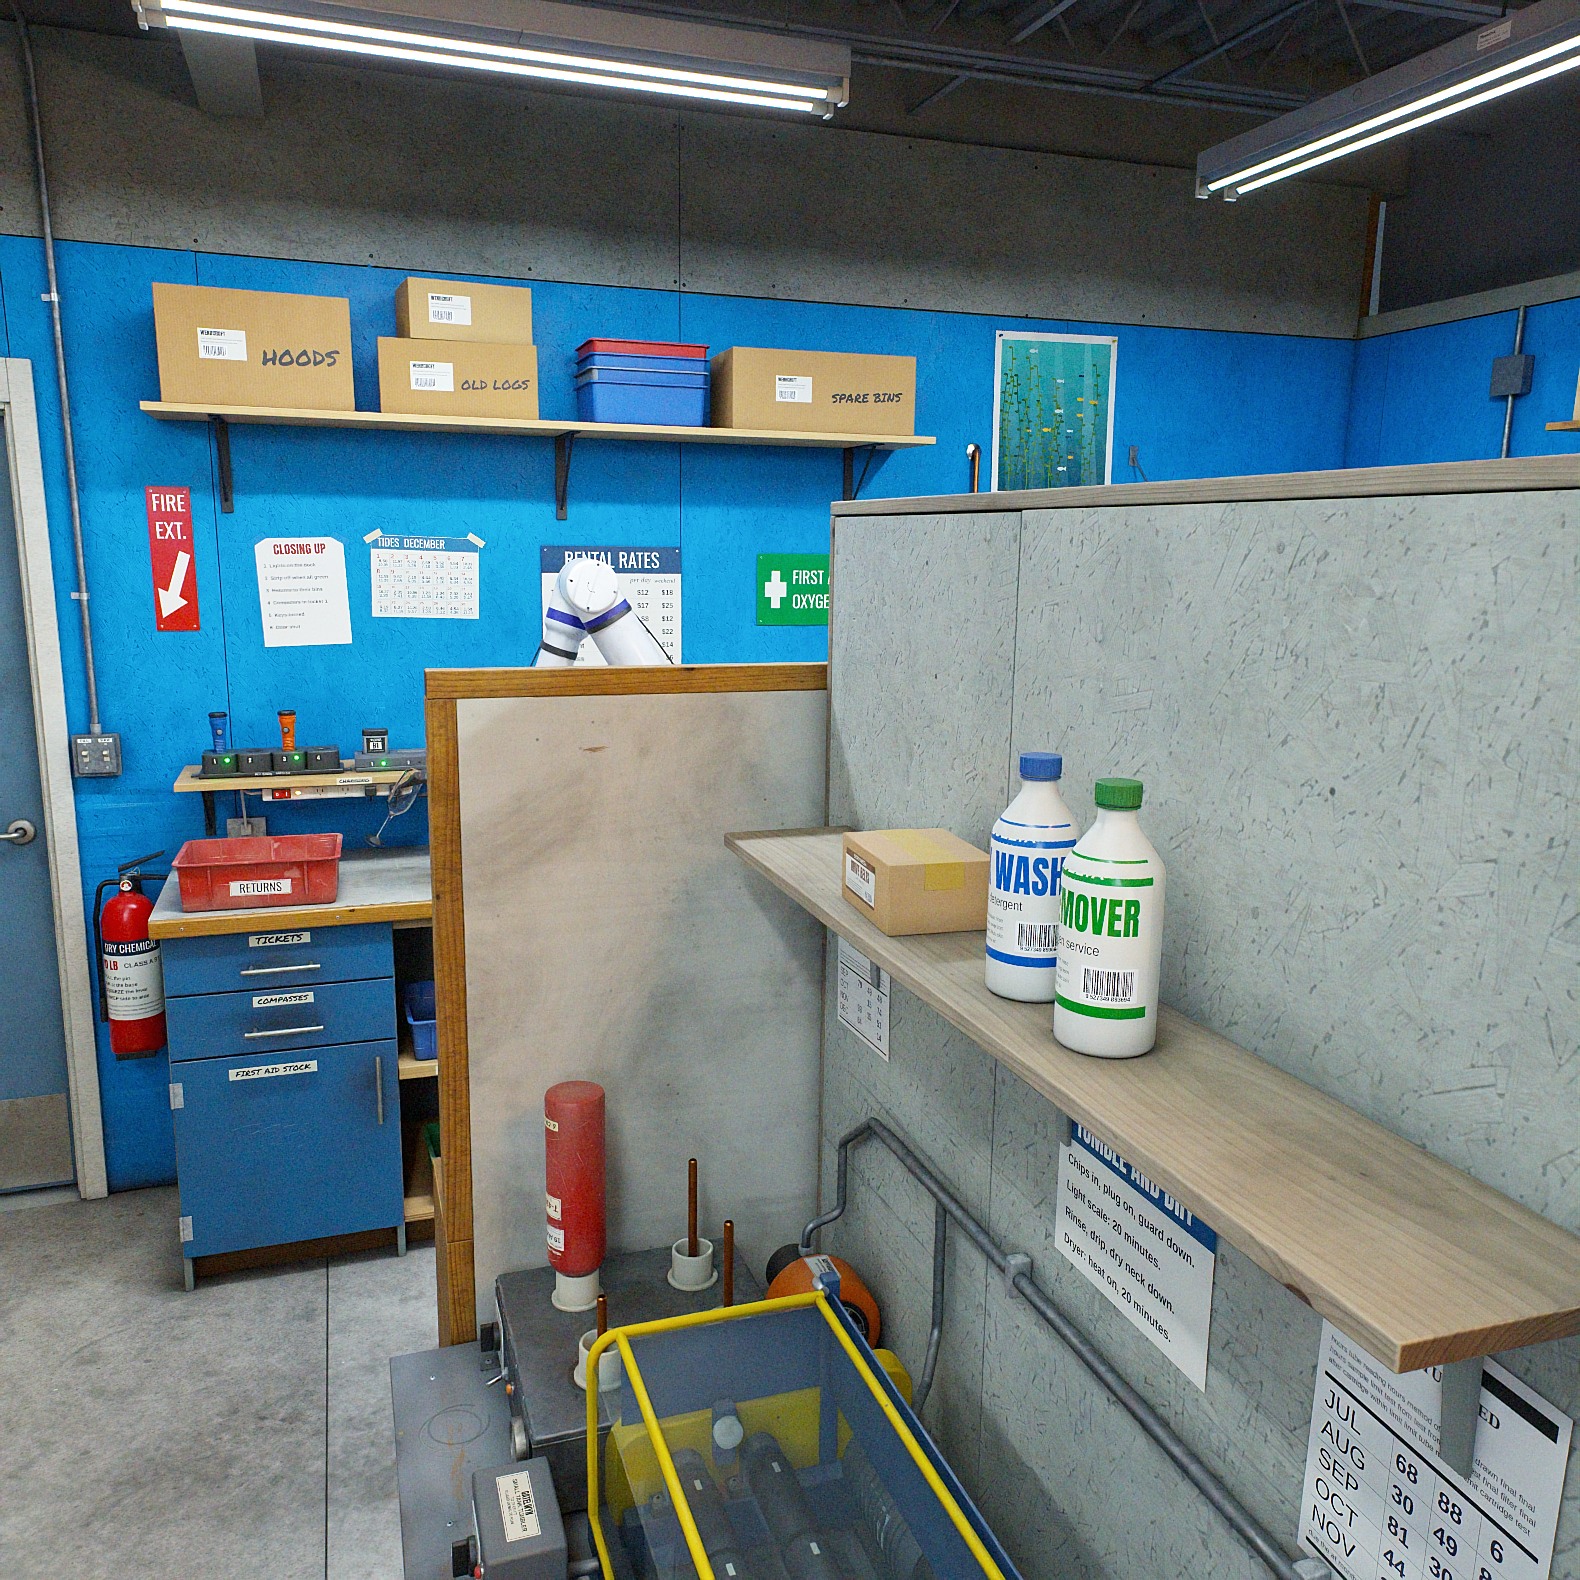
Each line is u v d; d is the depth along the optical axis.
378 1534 2.413
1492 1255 0.764
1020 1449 1.478
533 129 3.471
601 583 3.026
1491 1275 0.743
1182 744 1.129
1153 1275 1.209
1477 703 0.839
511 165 3.470
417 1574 1.513
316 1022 3.127
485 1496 1.457
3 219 3.140
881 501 1.711
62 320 3.213
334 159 3.336
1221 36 3.930
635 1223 2.011
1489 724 0.831
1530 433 3.798
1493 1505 0.861
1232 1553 1.125
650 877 1.916
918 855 1.378
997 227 3.930
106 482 3.305
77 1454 2.618
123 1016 3.409
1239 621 1.051
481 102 3.420
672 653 3.842
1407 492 0.885
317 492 3.463
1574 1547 0.808
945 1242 1.638
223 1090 3.087
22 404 3.204
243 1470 2.574
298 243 3.344
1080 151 4.002
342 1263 3.290
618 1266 1.928
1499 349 3.884
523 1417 1.619
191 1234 3.124
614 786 1.873
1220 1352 1.124
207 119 3.234
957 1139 1.590
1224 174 3.138
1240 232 4.192
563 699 1.827
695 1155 2.022
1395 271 4.464
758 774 1.940
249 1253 3.258
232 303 3.081
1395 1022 0.917
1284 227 4.240
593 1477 1.469
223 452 3.370
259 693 3.508
